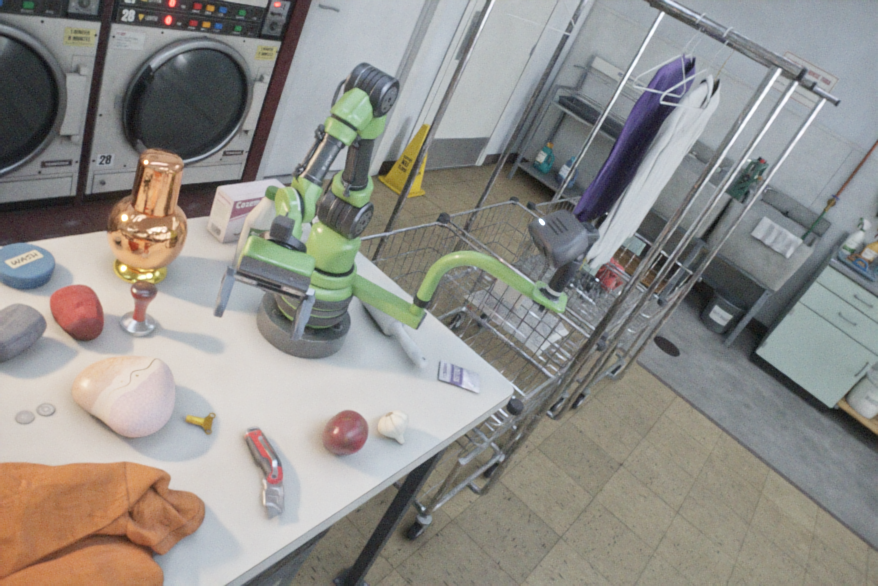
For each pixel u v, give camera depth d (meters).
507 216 4.488
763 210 4.337
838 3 3.912
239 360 1.082
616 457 2.715
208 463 0.887
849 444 3.776
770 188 4.339
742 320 4.124
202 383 1.004
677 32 4.558
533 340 2.364
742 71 4.352
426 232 3.749
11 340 0.854
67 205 2.561
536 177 5.037
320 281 1.097
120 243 1.055
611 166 1.992
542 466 2.474
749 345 4.412
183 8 2.376
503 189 4.916
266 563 0.817
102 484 0.722
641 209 2.240
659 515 2.509
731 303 4.445
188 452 0.887
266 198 1.212
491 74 4.411
